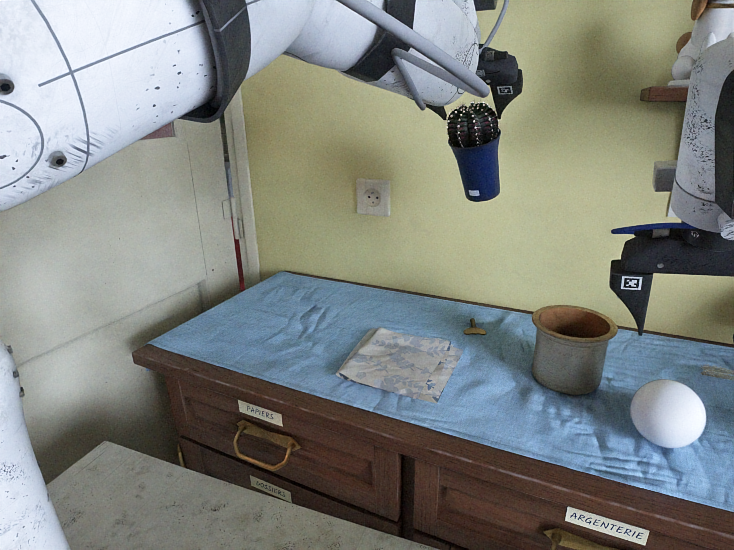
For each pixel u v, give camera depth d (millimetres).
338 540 516
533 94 792
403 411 623
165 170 987
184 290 1103
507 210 877
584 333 693
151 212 971
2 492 344
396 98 904
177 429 840
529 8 752
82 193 830
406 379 680
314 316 908
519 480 512
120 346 955
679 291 785
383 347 769
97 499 574
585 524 514
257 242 1191
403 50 298
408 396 651
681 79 590
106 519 545
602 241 818
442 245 961
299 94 998
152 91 171
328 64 324
